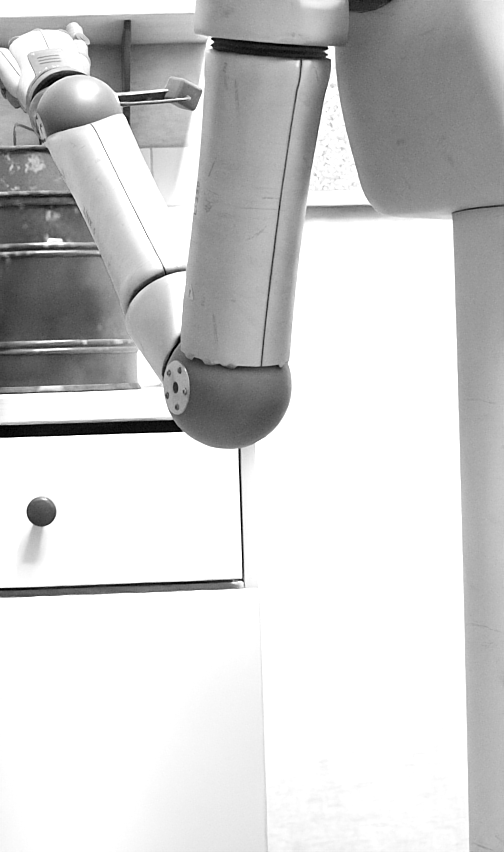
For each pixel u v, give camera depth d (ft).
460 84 4.758
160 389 6.888
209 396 4.900
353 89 5.009
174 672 6.718
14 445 6.663
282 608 8.505
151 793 6.719
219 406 4.902
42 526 6.595
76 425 8.333
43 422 6.665
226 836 6.742
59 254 6.803
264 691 8.506
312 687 8.521
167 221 5.351
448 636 8.562
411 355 8.527
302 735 8.522
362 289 8.505
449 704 8.568
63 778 6.696
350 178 8.428
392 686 8.547
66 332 6.821
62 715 6.692
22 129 8.384
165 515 6.705
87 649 6.694
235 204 4.789
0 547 6.666
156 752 6.718
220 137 4.768
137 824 6.718
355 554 8.524
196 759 6.729
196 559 6.716
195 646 6.721
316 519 8.509
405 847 8.565
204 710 6.728
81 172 5.479
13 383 6.795
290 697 8.515
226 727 6.734
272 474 8.491
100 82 5.661
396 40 4.871
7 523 6.666
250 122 4.724
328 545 8.515
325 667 8.524
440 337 8.535
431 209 5.070
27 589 6.742
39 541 6.675
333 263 8.494
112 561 6.695
